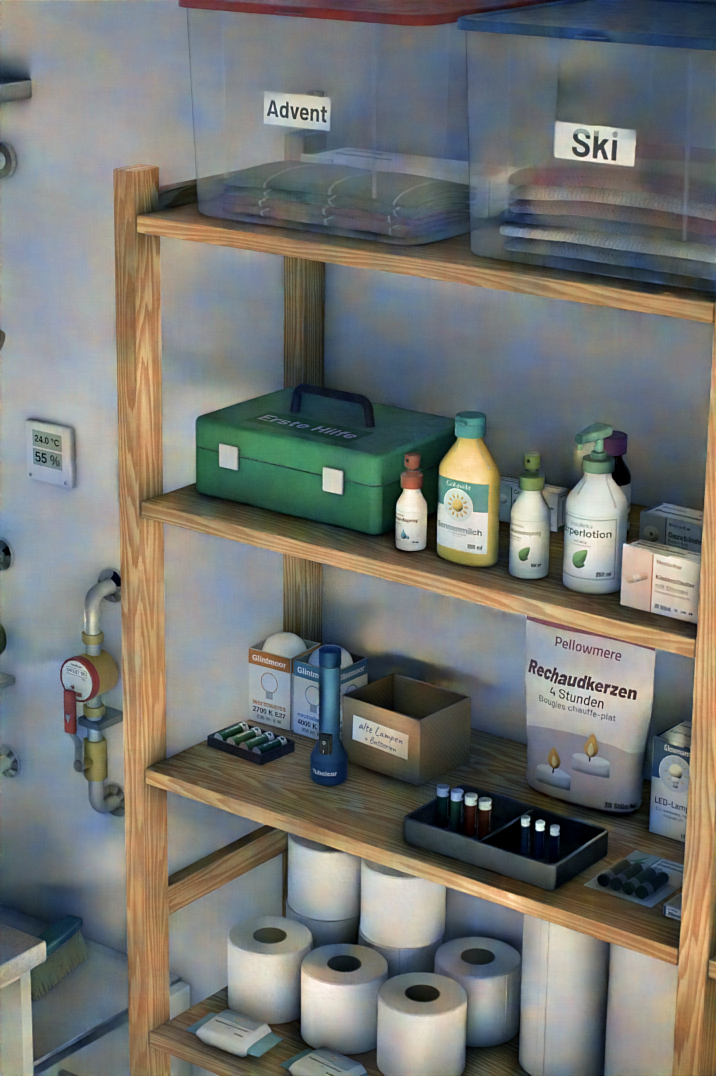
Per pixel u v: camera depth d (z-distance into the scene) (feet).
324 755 9.410
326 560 8.747
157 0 10.190
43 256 10.969
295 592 10.249
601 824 9.085
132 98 10.406
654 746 8.919
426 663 10.078
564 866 8.575
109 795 11.444
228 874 10.223
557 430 9.390
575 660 9.145
